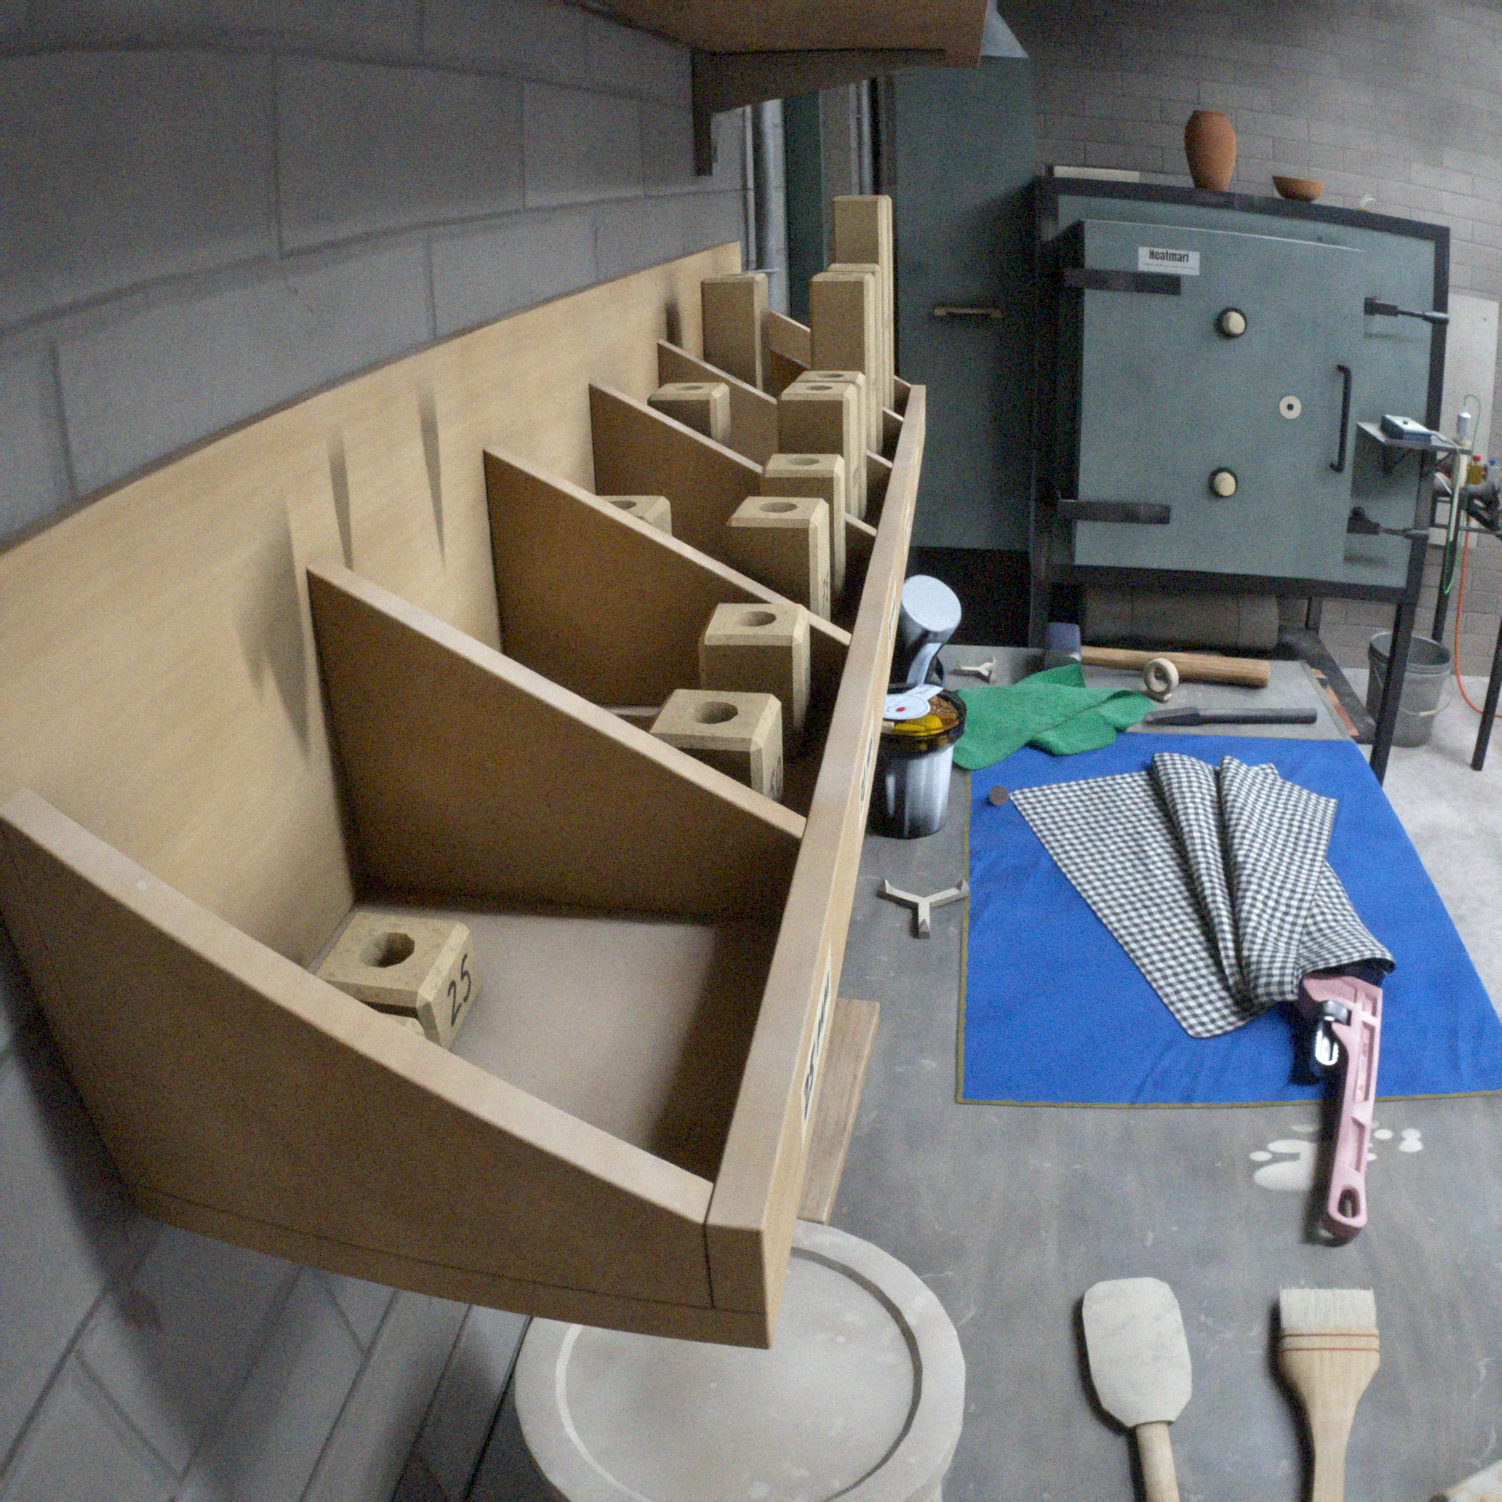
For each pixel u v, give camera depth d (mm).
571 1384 382
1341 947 785
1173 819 1004
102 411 248
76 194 221
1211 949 846
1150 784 1075
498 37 456
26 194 202
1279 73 2755
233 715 300
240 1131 233
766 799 358
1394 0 2554
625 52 645
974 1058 761
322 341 354
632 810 354
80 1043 232
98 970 219
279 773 325
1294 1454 458
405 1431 415
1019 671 1319
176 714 273
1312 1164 643
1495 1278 531
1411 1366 491
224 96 272
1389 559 2527
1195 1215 620
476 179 459
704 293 729
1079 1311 567
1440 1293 532
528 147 512
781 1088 255
